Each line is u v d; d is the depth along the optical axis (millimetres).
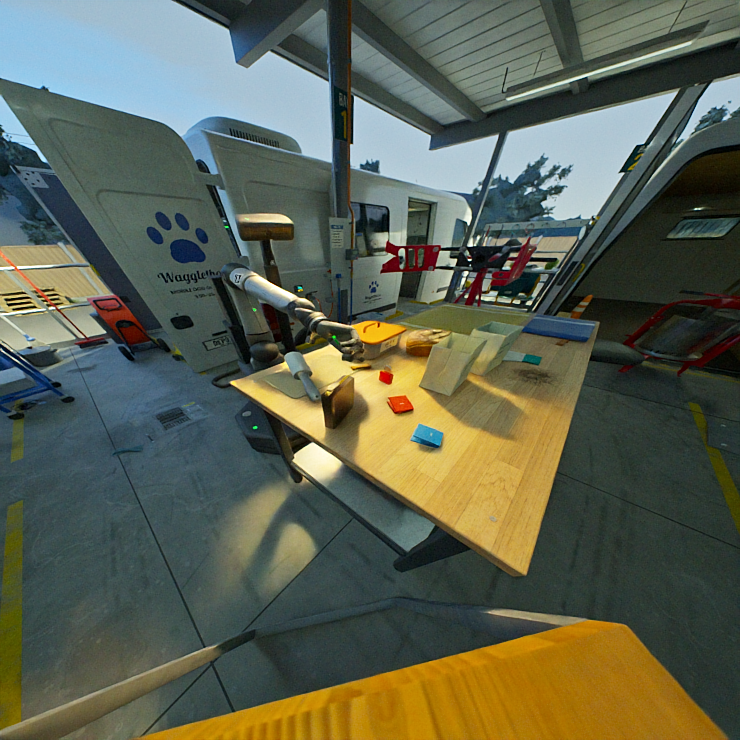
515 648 146
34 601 790
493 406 516
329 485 873
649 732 117
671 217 3634
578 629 156
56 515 1044
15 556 907
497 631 250
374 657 671
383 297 3433
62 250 6797
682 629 709
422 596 785
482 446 416
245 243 1903
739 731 562
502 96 2666
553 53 2062
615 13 1706
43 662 674
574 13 1700
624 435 1409
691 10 1694
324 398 389
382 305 3517
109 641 707
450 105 2625
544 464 381
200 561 883
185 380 2074
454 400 538
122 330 2271
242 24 1561
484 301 4286
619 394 1778
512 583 811
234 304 865
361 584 815
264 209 1896
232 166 1633
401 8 1639
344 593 795
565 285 1741
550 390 567
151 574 850
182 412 1746
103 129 1159
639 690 127
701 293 1713
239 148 1619
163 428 1532
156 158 1335
